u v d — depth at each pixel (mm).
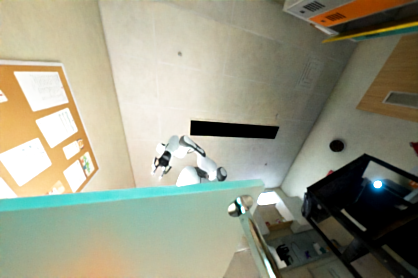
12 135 671
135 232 280
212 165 955
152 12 1496
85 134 1193
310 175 3148
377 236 767
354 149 2366
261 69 2143
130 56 1635
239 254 1785
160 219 280
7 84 648
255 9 1730
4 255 220
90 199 216
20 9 704
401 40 1789
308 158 3203
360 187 1175
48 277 280
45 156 838
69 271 288
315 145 3044
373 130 2138
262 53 2025
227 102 2274
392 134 1947
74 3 1060
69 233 234
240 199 315
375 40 2132
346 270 1895
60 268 275
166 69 1804
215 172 919
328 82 2619
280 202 3228
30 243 222
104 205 223
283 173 3805
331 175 1104
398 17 932
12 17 672
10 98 661
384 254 712
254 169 3372
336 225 2617
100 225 244
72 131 1046
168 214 279
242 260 1731
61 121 947
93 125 1318
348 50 2381
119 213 241
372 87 2063
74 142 1068
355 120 2359
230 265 1663
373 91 2053
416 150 1561
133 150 2264
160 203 256
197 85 2011
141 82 1804
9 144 659
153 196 243
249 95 2316
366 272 1916
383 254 714
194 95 2073
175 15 1560
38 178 799
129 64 1675
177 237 334
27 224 202
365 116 2233
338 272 1856
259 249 241
